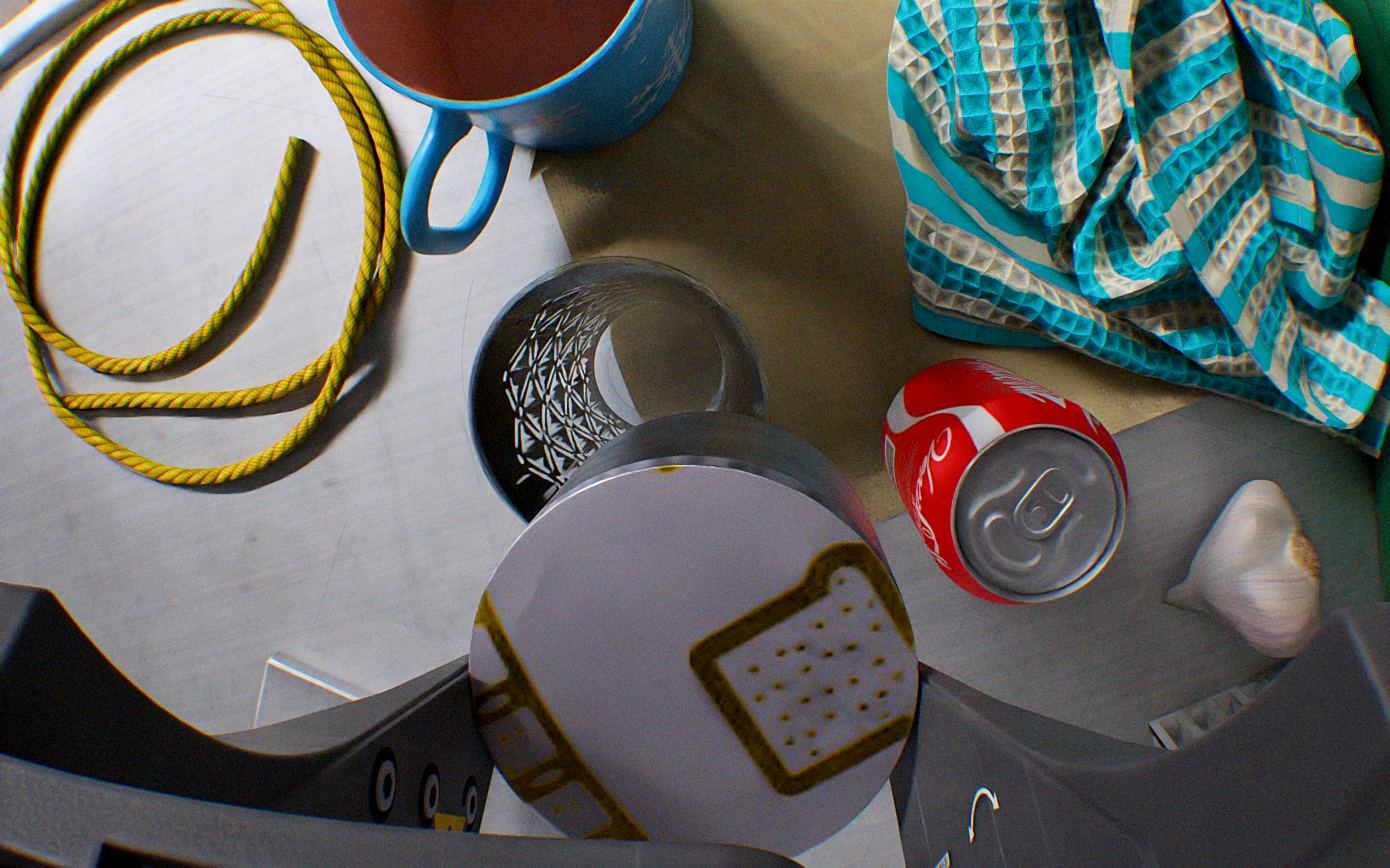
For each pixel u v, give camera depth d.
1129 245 0.356
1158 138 0.311
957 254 0.353
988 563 0.273
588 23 0.366
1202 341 0.346
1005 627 0.397
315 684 0.410
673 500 0.129
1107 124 0.325
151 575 0.422
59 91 0.391
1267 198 0.327
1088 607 0.394
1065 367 0.379
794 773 0.134
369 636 0.417
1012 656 0.399
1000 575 0.273
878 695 0.131
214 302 0.400
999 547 0.272
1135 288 0.331
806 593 0.130
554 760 0.136
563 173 0.381
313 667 0.419
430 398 0.400
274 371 0.403
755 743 0.134
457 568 0.409
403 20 0.317
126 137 0.392
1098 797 0.077
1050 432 0.266
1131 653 0.395
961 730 0.113
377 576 0.413
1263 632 0.332
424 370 0.398
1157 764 0.067
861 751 0.133
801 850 0.136
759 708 0.133
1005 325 0.369
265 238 0.387
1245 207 0.326
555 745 0.135
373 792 0.096
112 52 0.387
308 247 0.394
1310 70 0.288
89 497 0.419
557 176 0.381
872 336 0.383
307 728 0.097
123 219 0.398
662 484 0.129
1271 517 0.341
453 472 0.403
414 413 0.401
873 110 0.370
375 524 0.409
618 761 0.135
